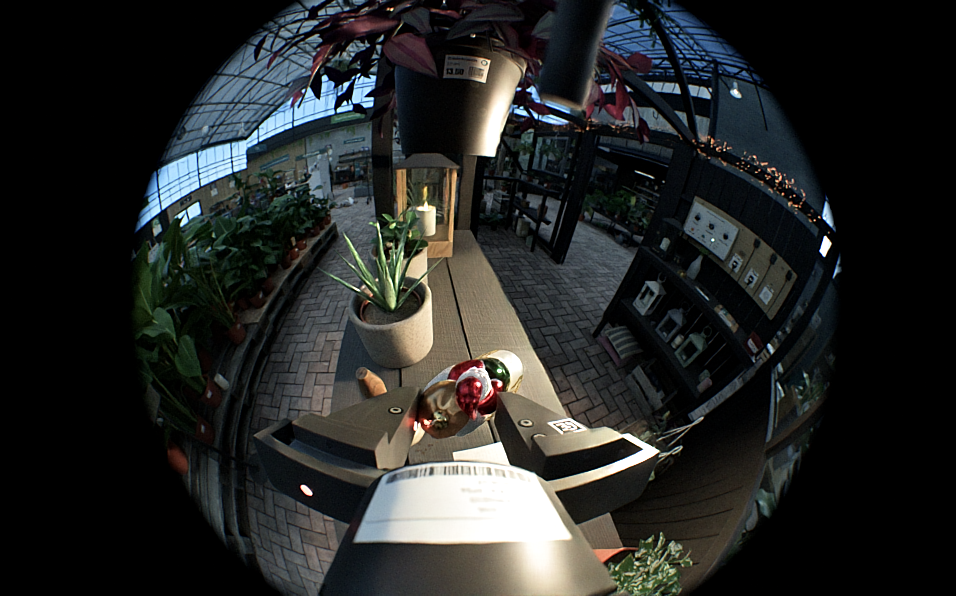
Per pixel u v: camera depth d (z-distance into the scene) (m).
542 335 1.732
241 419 0.590
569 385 1.368
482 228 3.509
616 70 0.083
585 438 0.059
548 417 0.093
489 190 6.803
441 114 0.160
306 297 1.693
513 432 0.085
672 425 0.635
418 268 0.425
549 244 2.929
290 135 5.111
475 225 2.451
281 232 1.350
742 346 0.466
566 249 2.654
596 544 0.115
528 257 2.835
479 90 0.144
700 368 0.916
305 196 1.866
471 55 0.104
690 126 0.565
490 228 3.556
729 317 0.625
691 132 0.571
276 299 1.427
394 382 0.306
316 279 1.939
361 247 2.597
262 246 1.051
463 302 0.480
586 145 1.759
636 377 1.286
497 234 3.364
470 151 0.204
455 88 0.136
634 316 1.299
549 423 0.085
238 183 0.941
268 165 5.415
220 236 0.607
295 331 1.350
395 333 0.266
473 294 0.507
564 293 2.264
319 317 1.530
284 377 1.011
